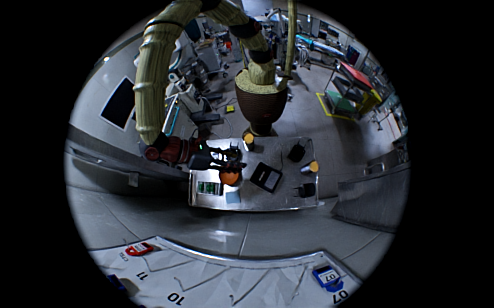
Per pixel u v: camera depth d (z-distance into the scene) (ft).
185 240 0.945
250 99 1.844
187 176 2.425
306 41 3.918
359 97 2.672
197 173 2.296
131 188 2.792
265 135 3.641
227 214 2.529
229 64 7.614
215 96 5.562
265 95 1.679
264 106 1.923
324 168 4.299
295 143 2.089
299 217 1.873
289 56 1.211
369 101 2.462
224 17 0.312
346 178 3.883
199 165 0.914
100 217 0.478
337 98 4.291
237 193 2.005
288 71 1.569
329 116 4.834
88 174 0.955
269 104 1.866
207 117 5.197
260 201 1.947
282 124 5.206
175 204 3.141
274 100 1.775
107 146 0.611
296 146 1.904
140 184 3.278
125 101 1.748
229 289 0.311
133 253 0.331
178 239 0.928
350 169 3.916
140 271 0.225
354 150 4.052
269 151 2.145
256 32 0.592
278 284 0.320
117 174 2.202
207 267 0.509
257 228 1.524
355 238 0.465
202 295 0.236
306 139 2.064
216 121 5.590
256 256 0.739
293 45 0.941
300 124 5.040
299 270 0.400
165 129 2.637
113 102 1.309
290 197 1.863
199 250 0.793
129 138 2.723
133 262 0.261
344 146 4.268
